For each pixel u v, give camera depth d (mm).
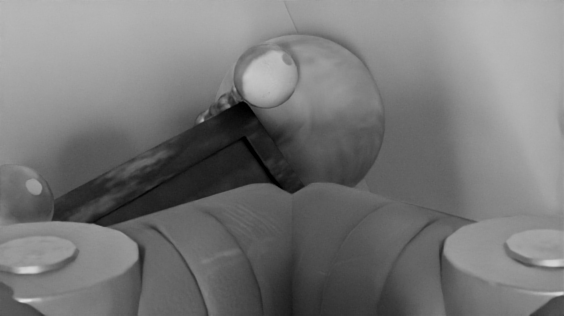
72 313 111
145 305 119
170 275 121
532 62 407
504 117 381
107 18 268
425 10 368
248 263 126
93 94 257
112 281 113
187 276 122
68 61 255
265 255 127
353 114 258
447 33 373
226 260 125
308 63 259
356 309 123
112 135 257
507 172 371
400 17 356
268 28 309
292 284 128
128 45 270
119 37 269
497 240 120
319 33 324
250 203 132
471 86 373
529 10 419
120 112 261
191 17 288
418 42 359
